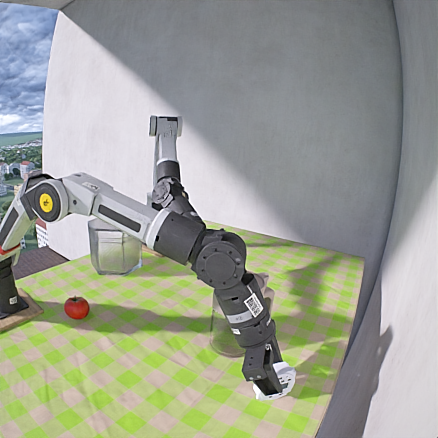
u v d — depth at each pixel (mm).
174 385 409
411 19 494
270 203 1374
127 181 1860
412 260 515
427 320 302
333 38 1012
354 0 884
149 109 1642
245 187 1427
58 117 2209
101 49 1774
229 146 1424
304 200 1280
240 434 314
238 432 318
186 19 1370
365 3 860
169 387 404
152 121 768
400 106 939
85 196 359
